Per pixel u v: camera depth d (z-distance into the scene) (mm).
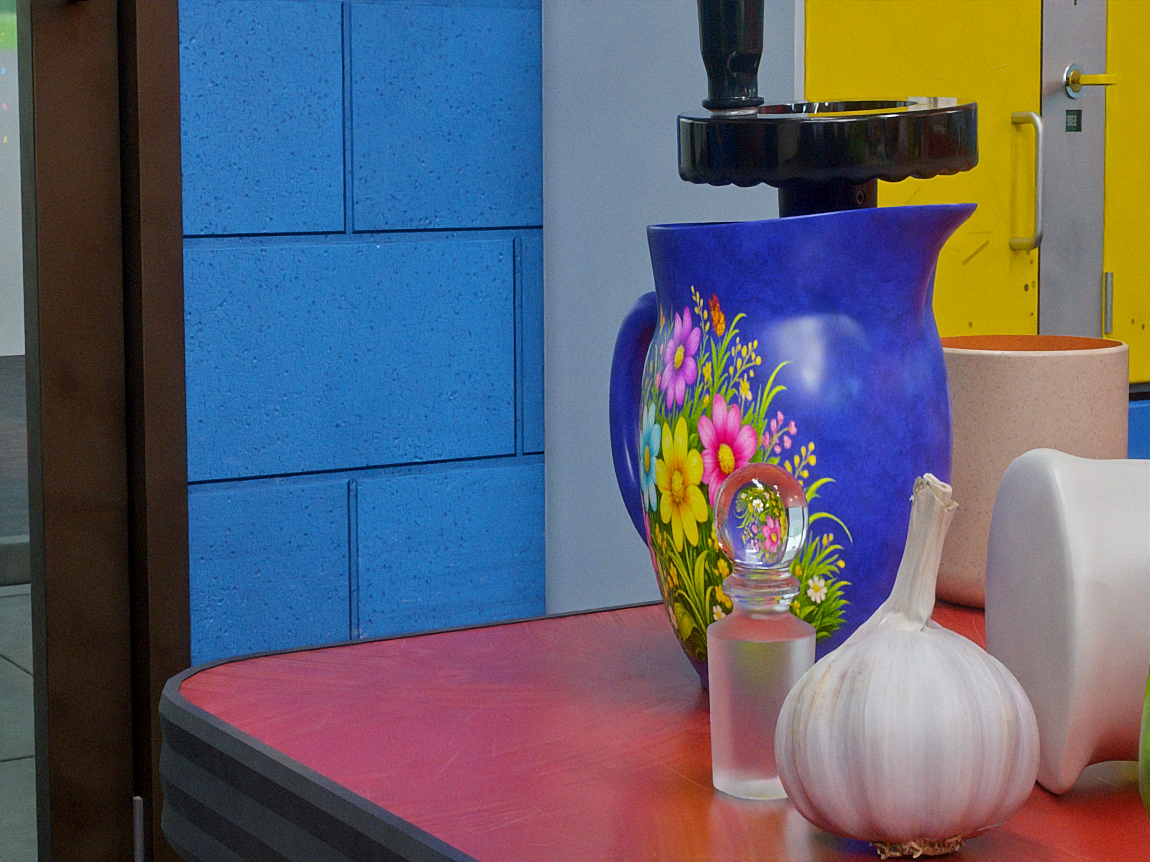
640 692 709
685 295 681
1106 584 573
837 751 526
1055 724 580
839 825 534
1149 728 436
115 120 2217
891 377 667
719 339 672
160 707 711
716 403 669
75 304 2208
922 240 654
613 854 544
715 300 673
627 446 773
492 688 716
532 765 625
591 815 577
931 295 694
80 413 2218
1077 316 2237
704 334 676
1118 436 827
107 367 2230
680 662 751
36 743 2260
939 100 743
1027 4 2173
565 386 2409
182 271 2223
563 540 2428
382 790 601
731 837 557
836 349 663
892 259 658
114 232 2224
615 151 2301
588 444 2374
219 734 665
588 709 688
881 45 2083
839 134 692
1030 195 2191
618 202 2300
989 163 2161
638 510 767
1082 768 582
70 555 2223
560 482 2427
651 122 2240
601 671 738
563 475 2421
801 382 661
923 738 518
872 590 673
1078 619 569
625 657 759
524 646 777
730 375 667
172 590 2240
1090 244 2240
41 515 2211
